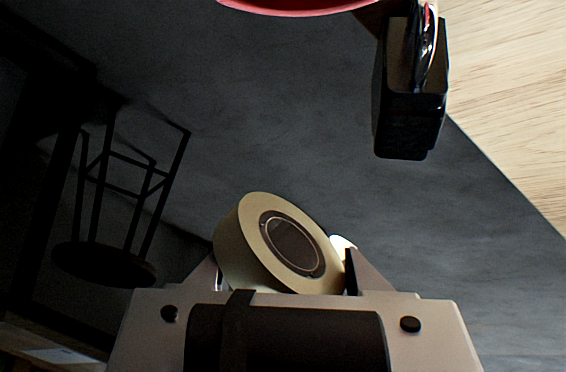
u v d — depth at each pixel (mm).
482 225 2104
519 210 1975
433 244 2299
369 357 163
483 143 372
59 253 1796
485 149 376
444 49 278
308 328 173
